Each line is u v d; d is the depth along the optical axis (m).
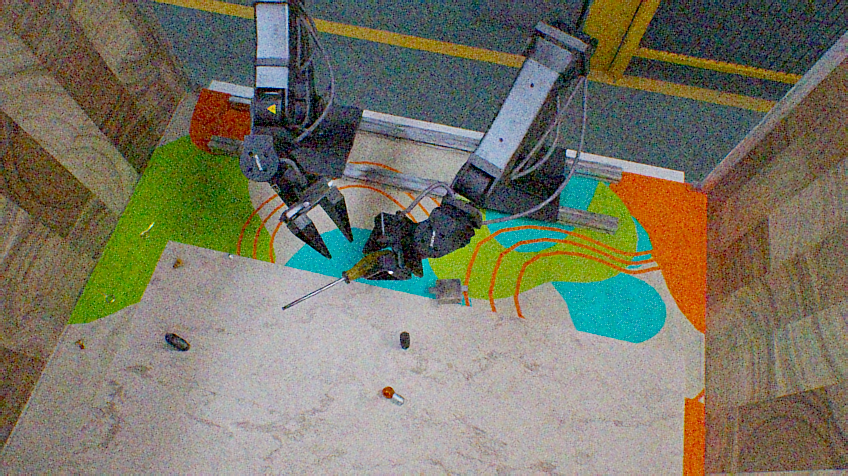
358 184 1.216
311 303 1.100
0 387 0.944
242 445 0.988
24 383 0.998
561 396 1.033
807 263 0.816
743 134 2.300
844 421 0.679
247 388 1.029
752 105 2.363
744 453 0.872
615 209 1.201
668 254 1.158
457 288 1.088
